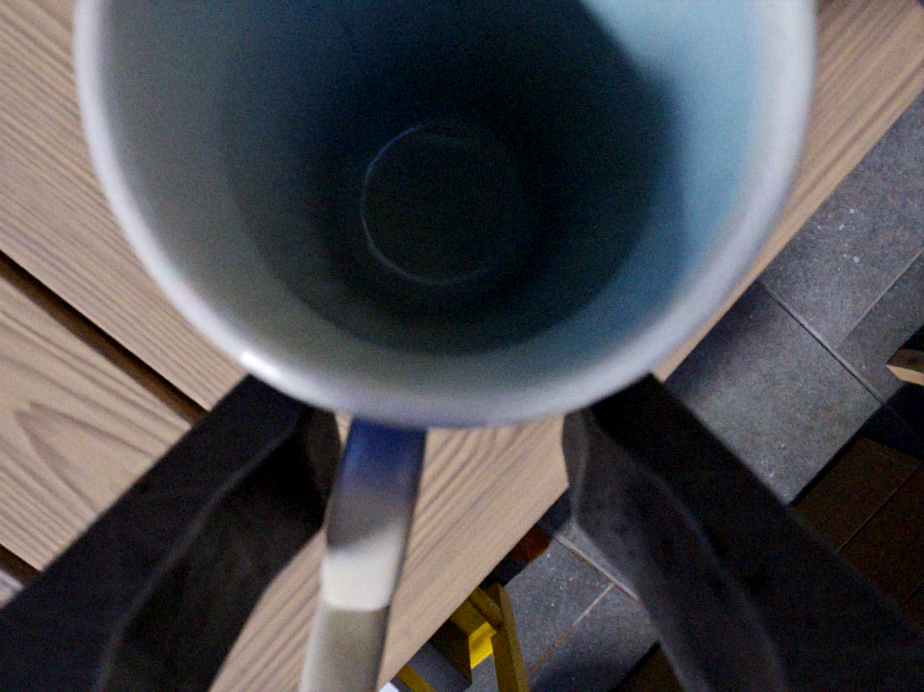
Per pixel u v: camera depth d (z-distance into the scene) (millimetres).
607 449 78
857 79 198
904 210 955
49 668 54
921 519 805
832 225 954
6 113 188
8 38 185
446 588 222
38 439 207
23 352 202
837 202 948
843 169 203
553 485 217
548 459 216
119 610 59
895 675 51
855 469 957
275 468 79
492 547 220
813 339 983
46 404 205
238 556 77
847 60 197
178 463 75
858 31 196
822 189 204
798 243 956
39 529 212
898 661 52
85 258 197
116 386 205
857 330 985
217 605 74
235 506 74
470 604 872
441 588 222
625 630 1057
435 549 220
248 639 222
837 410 1006
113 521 68
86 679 53
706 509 67
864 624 55
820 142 201
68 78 188
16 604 59
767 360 986
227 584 75
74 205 194
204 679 73
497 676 796
